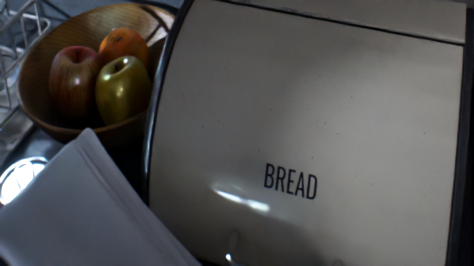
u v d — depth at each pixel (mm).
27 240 534
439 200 577
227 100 645
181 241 662
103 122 821
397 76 628
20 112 849
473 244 880
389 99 615
